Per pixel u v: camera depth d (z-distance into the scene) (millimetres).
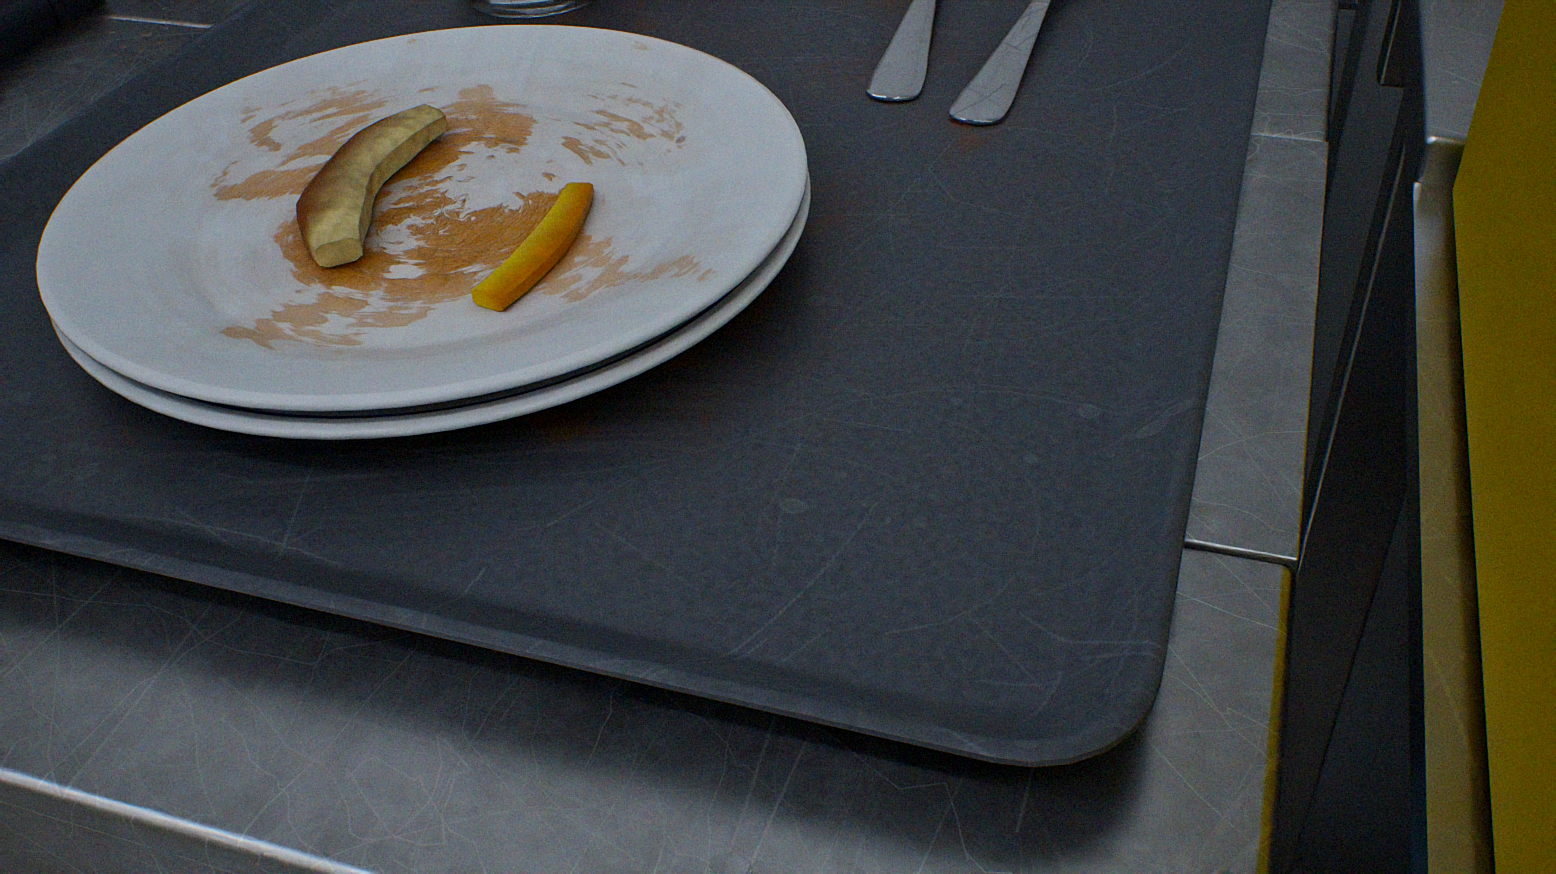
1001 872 252
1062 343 365
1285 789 807
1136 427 331
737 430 343
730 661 283
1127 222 410
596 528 318
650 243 386
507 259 374
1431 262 385
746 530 315
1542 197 284
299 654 300
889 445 336
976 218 415
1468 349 336
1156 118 459
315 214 384
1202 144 434
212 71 508
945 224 414
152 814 270
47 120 508
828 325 376
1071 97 474
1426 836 246
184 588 318
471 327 358
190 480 338
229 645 303
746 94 431
